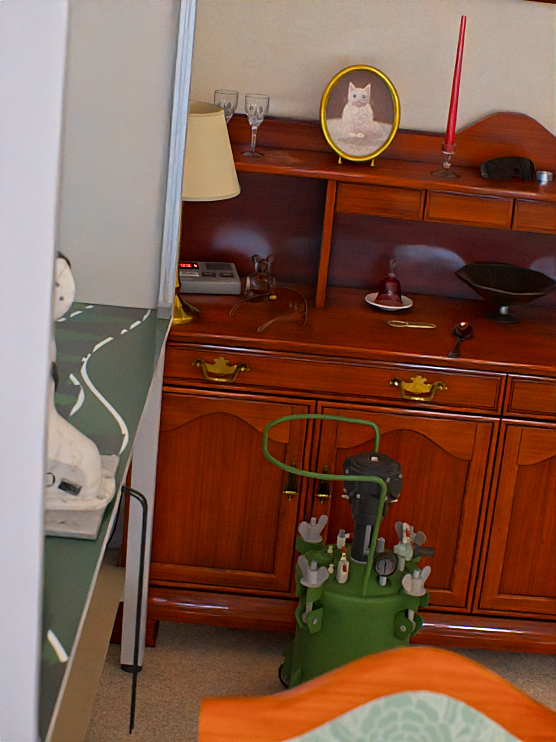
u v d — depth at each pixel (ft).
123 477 8.336
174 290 10.973
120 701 11.363
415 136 12.304
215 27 12.266
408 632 10.726
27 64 4.778
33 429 5.166
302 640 11.017
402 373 11.462
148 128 10.621
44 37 4.749
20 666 5.456
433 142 12.315
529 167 12.081
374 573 10.841
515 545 11.902
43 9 4.721
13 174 4.892
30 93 4.807
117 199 10.787
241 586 12.051
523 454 11.641
